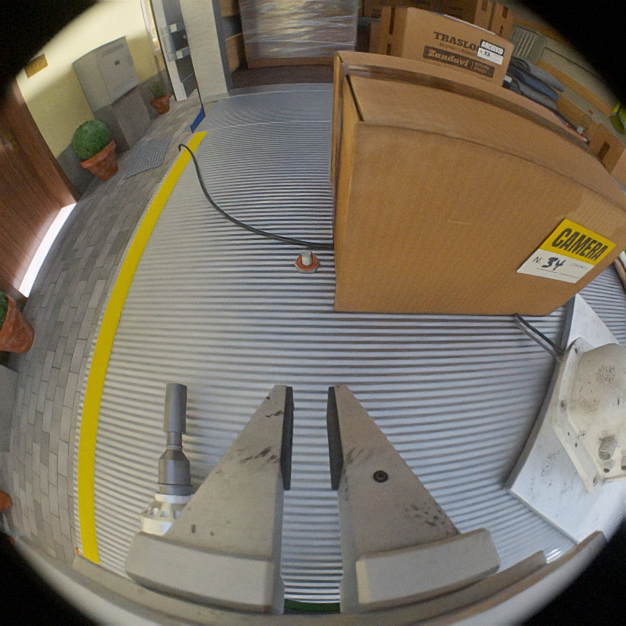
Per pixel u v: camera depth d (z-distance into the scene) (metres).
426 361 0.256
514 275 0.205
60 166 1.445
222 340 0.271
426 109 0.116
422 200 0.145
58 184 1.540
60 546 0.620
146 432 0.227
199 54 0.477
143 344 0.269
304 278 0.301
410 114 0.109
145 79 2.195
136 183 1.796
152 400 0.242
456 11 0.992
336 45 0.656
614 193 0.104
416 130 0.105
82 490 0.188
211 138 0.462
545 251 0.165
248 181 0.383
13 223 1.204
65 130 1.346
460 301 0.253
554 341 0.258
